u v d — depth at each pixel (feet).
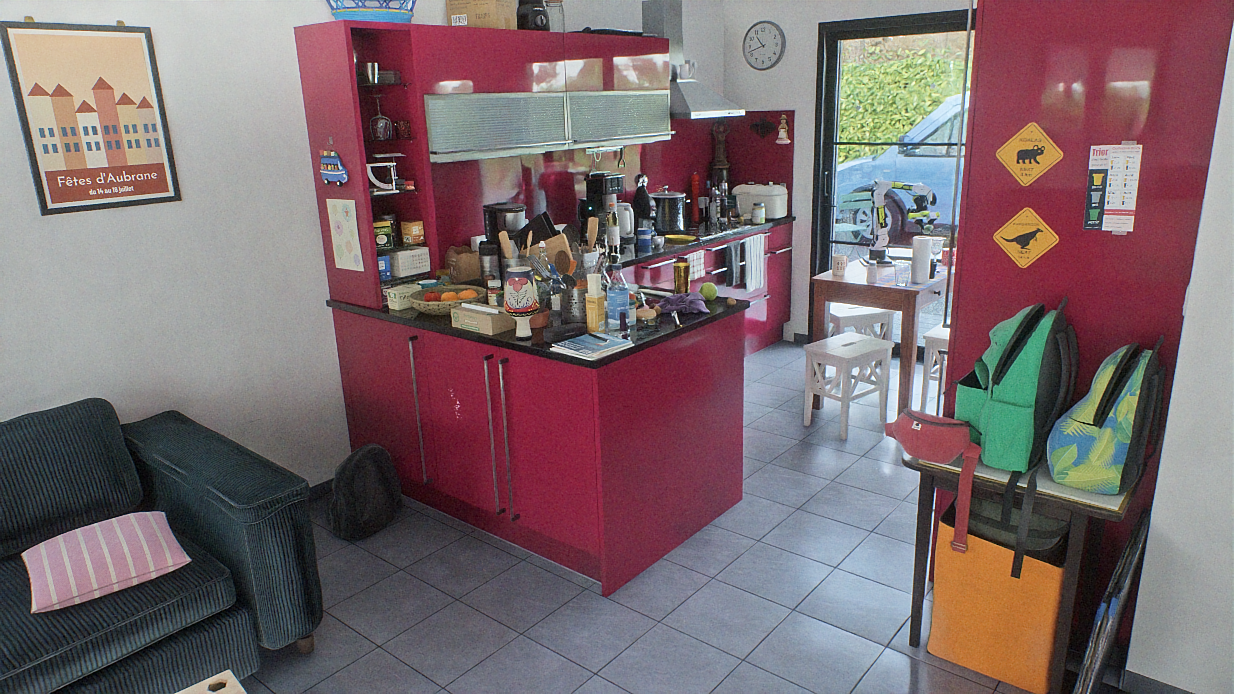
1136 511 8.207
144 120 9.787
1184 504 7.277
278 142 11.128
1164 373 7.263
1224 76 6.406
